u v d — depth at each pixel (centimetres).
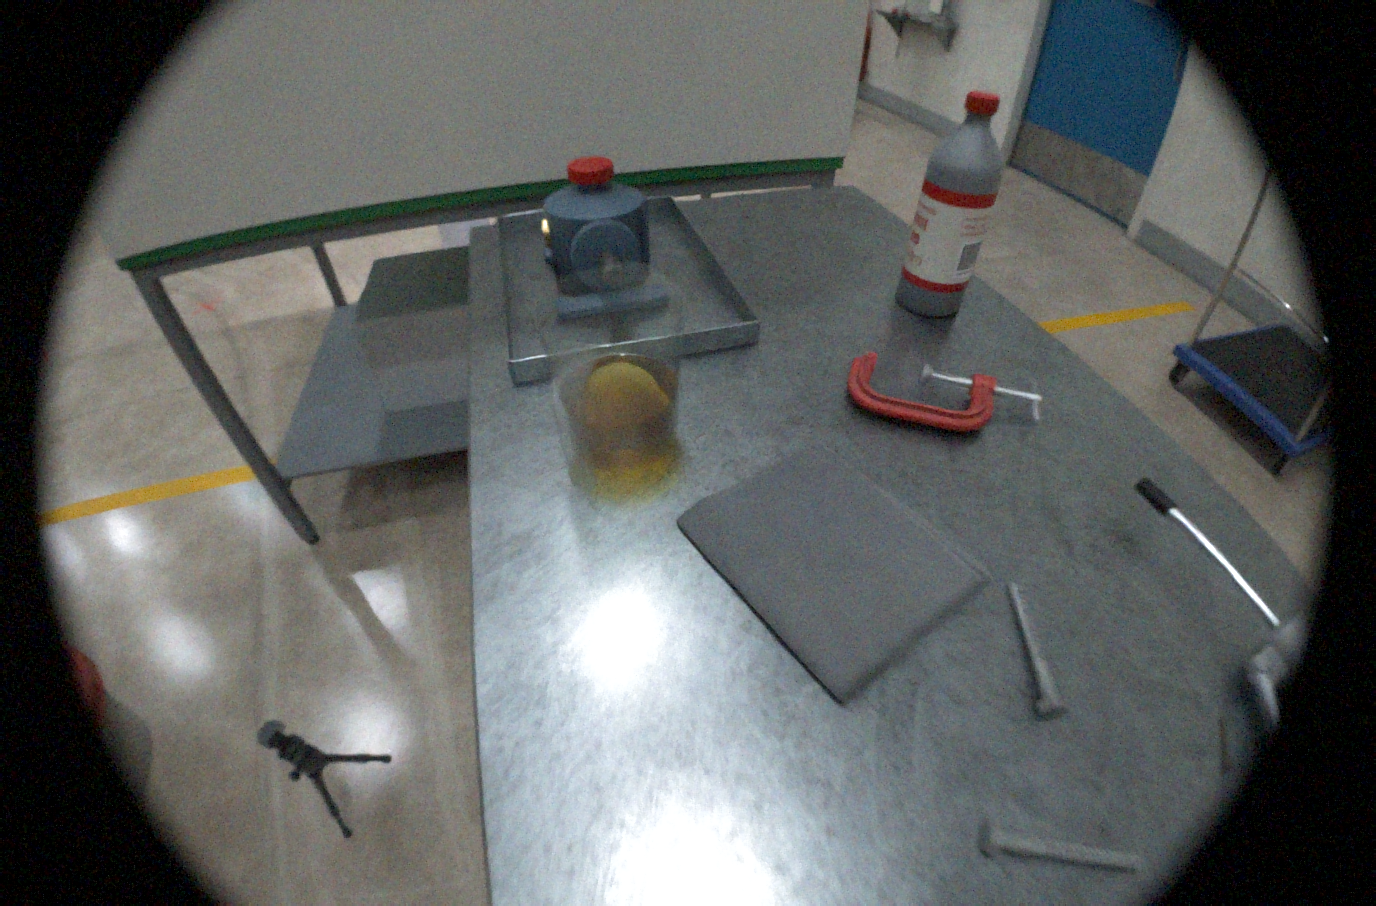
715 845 30.4
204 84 75.1
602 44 88.6
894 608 40.2
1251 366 183.1
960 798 31.7
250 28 72.3
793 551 43.6
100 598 134.2
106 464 172.4
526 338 66.0
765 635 39.8
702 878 29.2
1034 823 30.4
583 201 65.9
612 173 66.4
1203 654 37.2
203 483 166.3
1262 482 164.2
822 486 48.8
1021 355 64.2
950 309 69.0
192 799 100.9
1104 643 38.5
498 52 85.6
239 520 155.9
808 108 103.6
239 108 79.6
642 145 101.5
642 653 38.8
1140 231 290.3
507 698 36.5
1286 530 149.3
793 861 29.7
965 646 38.9
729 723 35.4
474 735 115.3
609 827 31.1
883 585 41.7
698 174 108.3
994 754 33.5
